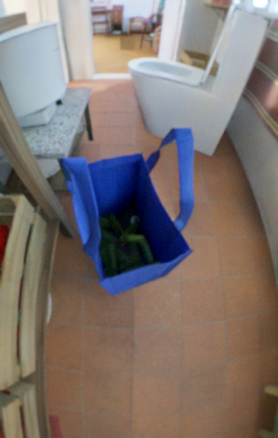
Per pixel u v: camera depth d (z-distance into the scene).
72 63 1.449
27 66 0.400
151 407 0.473
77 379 0.520
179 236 0.441
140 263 0.693
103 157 1.046
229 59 0.566
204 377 0.537
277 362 0.535
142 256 0.782
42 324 0.460
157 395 0.502
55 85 0.539
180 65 0.907
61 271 0.732
